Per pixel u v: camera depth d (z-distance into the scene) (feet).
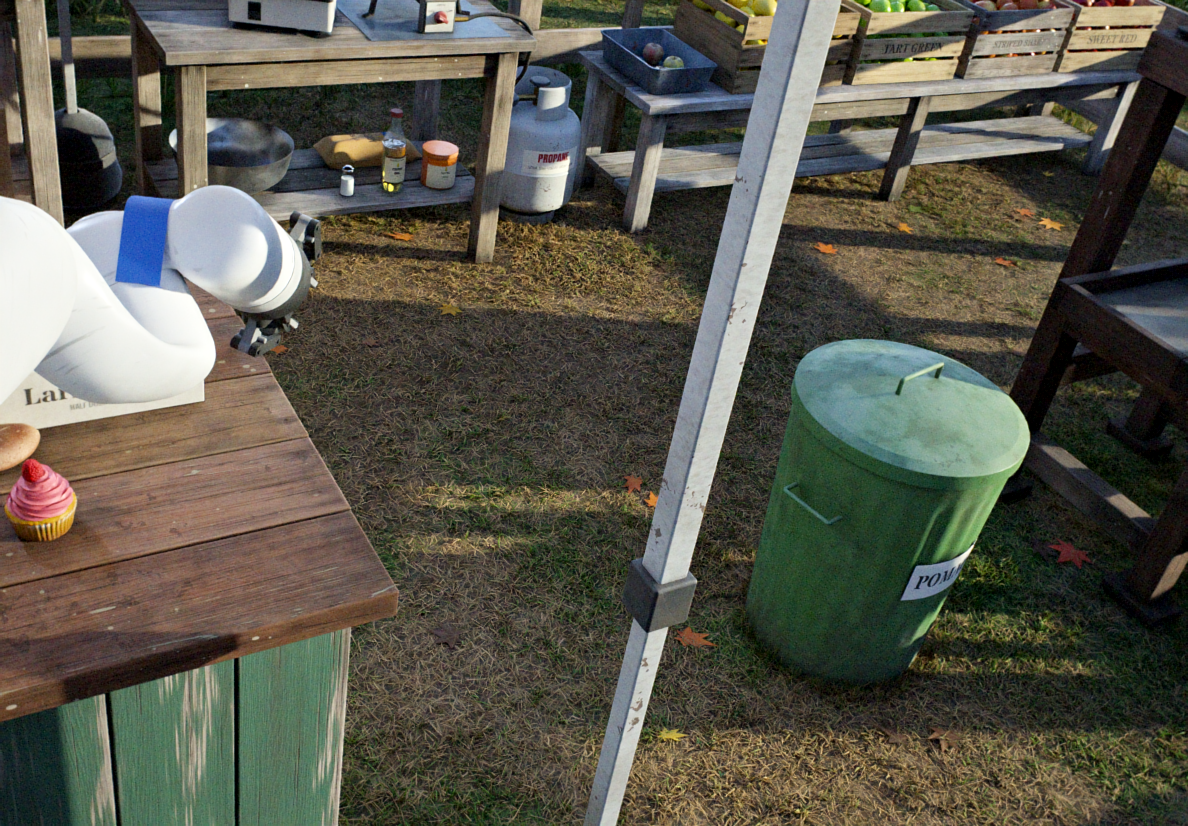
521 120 12.473
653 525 3.717
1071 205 15.881
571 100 16.161
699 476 3.544
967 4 14.420
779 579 8.112
